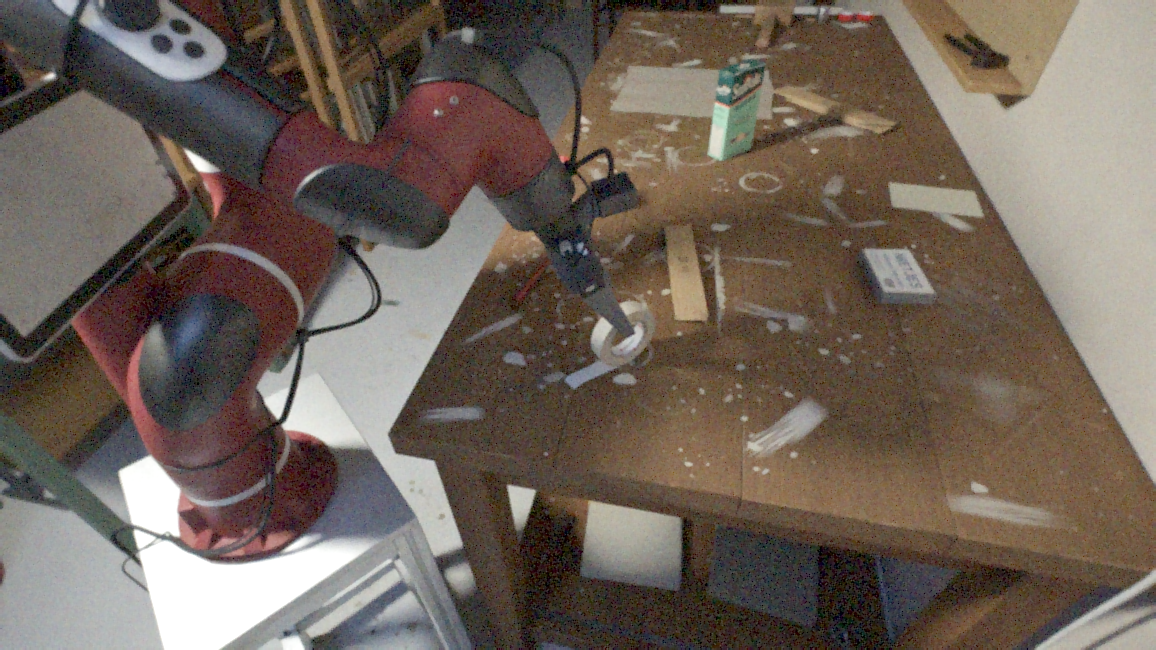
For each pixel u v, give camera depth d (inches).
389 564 53.60
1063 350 30.02
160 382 21.77
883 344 30.92
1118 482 24.36
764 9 71.80
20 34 14.52
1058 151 34.01
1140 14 28.79
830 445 26.36
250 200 25.50
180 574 29.05
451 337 32.86
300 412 36.57
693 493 25.22
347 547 29.72
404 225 17.27
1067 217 32.41
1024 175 37.26
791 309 33.31
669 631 46.52
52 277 18.90
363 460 33.66
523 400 29.16
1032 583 25.80
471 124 18.27
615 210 23.55
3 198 17.34
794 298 34.01
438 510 63.31
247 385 24.05
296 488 30.87
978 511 23.67
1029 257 35.54
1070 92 33.60
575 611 47.99
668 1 159.03
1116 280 28.09
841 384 29.00
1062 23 34.74
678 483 25.27
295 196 16.56
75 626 55.86
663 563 49.02
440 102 17.96
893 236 38.17
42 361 71.19
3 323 17.37
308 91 83.02
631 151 48.97
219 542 29.82
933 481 24.78
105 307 21.20
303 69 80.18
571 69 21.23
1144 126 27.58
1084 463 25.10
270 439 27.67
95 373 67.74
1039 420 26.86
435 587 35.97
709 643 45.73
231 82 15.48
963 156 45.74
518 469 27.28
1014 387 28.36
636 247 38.54
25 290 18.02
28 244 18.10
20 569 60.43
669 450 26.55
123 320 21.78
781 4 71.68
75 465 69.98
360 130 89.71
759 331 32.09
